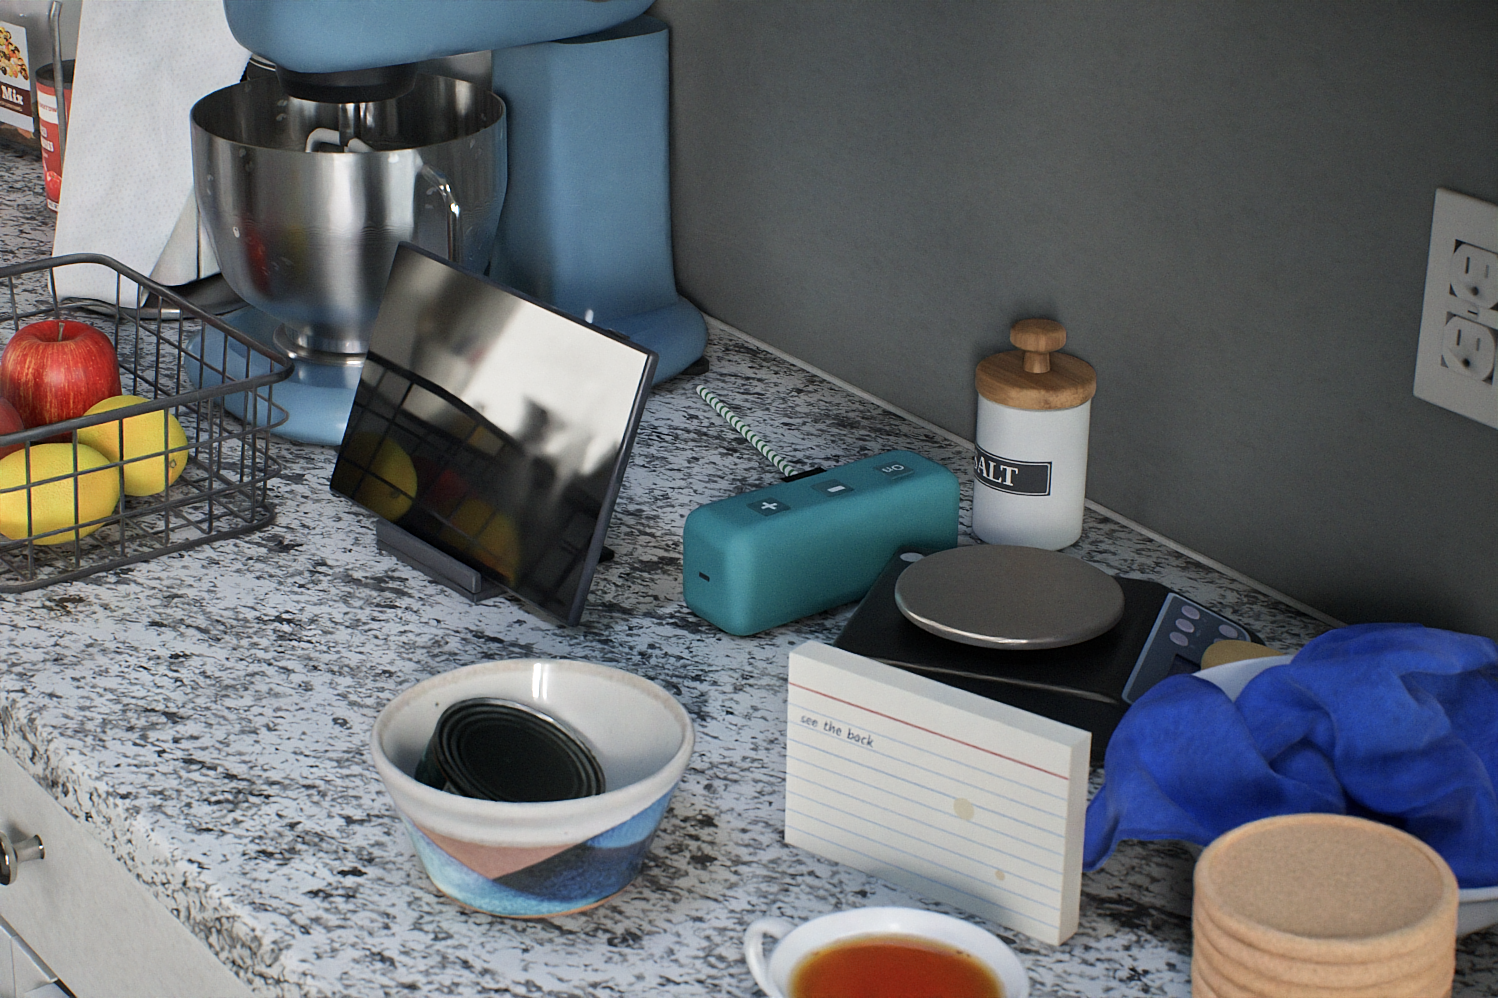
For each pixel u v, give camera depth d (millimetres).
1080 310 1757
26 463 1611
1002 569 1562
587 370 1607
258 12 1795
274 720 1509
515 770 1357
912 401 1913
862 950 1218
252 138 1948
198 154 1838
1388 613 1603
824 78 1915
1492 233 1478
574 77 1908
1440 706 1337
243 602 1640
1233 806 1306
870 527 1628
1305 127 1574
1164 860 1392
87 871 1589
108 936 1585
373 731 1346
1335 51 1545
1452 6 1474
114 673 1556
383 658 1578
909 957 1213
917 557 1615
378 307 1839
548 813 1285
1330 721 1332
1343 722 1312
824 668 1352
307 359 1888
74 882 1610
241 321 1960
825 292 1966
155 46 2020
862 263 1925
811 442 1873
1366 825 1168
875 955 1214
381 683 1550
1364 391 1582
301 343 1899
